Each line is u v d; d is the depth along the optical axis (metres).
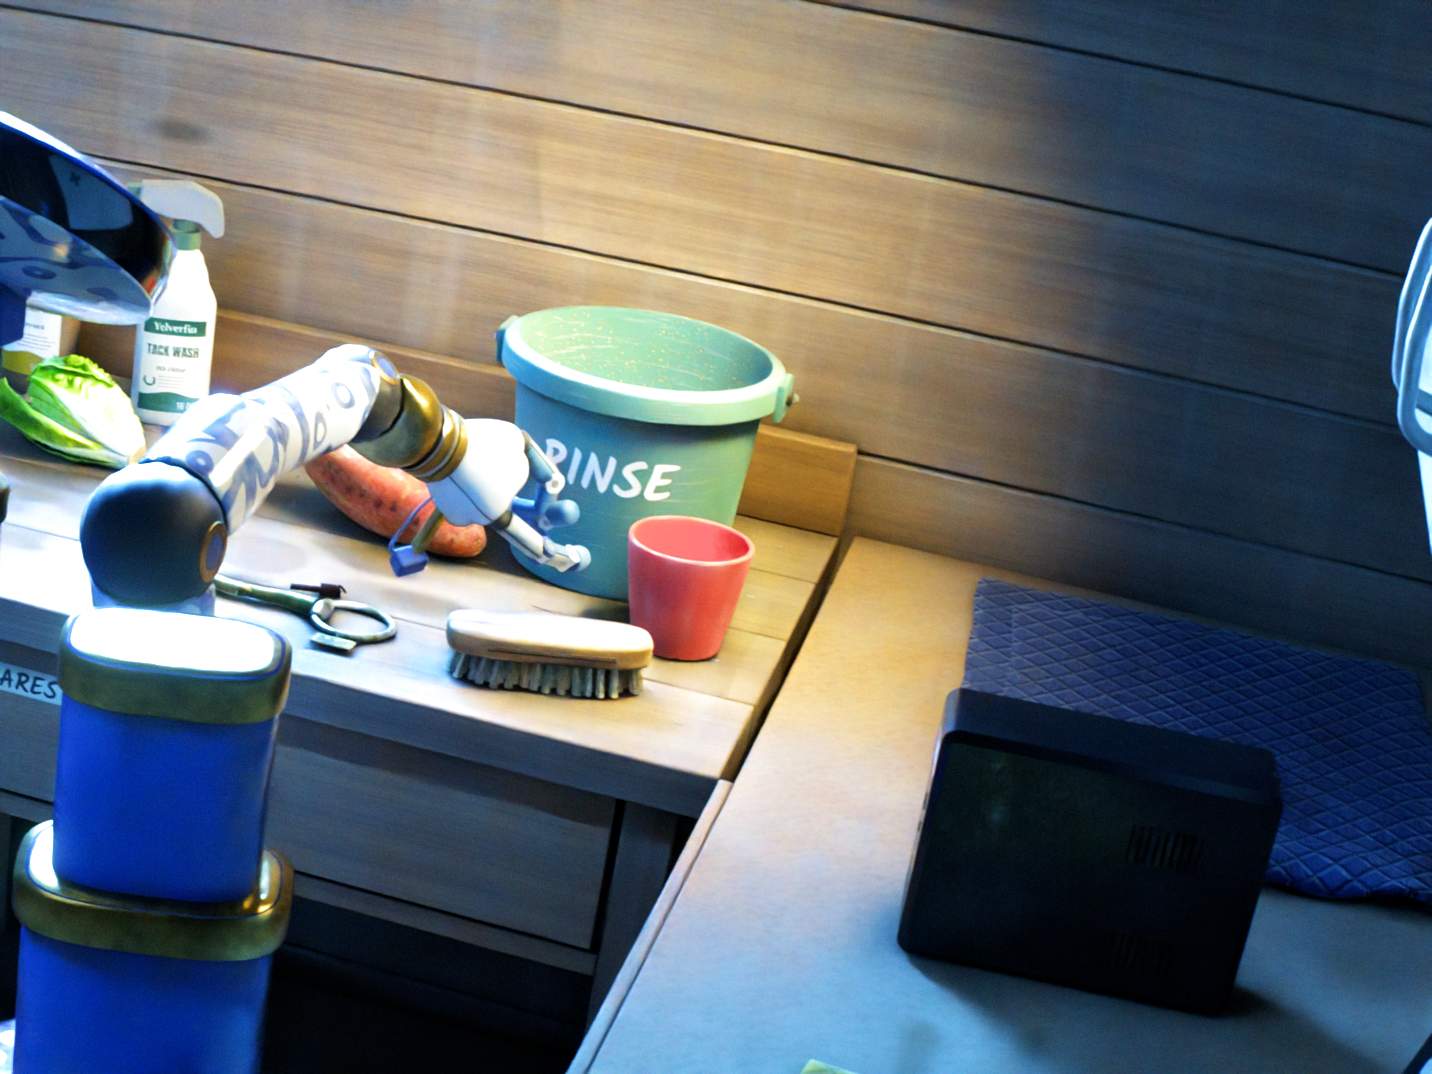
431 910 2.245
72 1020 1.675
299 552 2.409
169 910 1.641
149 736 1.611
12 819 2.958
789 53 2.449
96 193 1.512
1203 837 1.724
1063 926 1.776
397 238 2.663
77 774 1.633
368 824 2.235
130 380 2.803
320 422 1.917
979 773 1.759
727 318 2.556
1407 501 2.347
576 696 2.176
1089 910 1.767
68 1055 1.685
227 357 2.753
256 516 2.481
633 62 2.511
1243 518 2.416
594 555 2.353
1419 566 2.361
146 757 1.616
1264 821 1.707
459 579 2.383
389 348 2.685
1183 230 2.358
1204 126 2.318
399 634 2.261
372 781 2.221
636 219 2.560
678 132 2.516
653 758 2.081
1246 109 2.297
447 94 2.594
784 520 2.575
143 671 1.595
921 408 2.508
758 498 2.579
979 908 1.791
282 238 2.712
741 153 2.498
